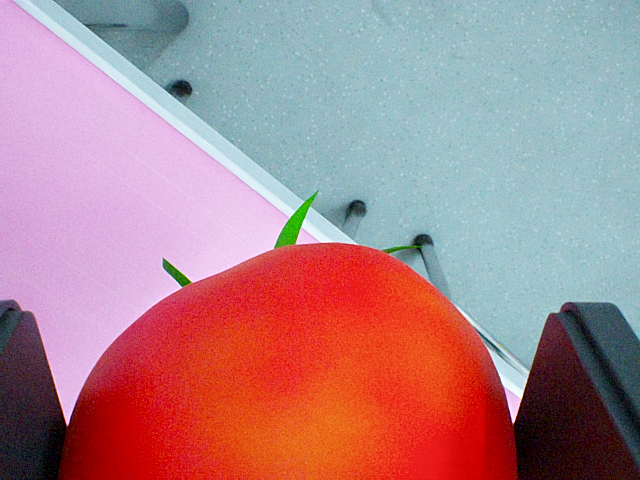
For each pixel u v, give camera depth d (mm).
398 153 931
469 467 72
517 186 955
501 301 1015
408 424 67
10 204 182
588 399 70
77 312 193
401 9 869
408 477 66
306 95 899
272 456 63
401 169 939
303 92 898
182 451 66
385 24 874
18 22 168
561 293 1015
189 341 73
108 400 75
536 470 84
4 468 71
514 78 904
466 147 933
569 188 960
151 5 643
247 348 70
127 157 179
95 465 72
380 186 946
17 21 168
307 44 877
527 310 1022
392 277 81
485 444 76
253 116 905
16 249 186
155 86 193
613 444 65
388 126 918
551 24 884
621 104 923
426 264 910
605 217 977
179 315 78
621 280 1012
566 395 75
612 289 1016
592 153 944
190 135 182
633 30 892
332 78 893
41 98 173
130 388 73
